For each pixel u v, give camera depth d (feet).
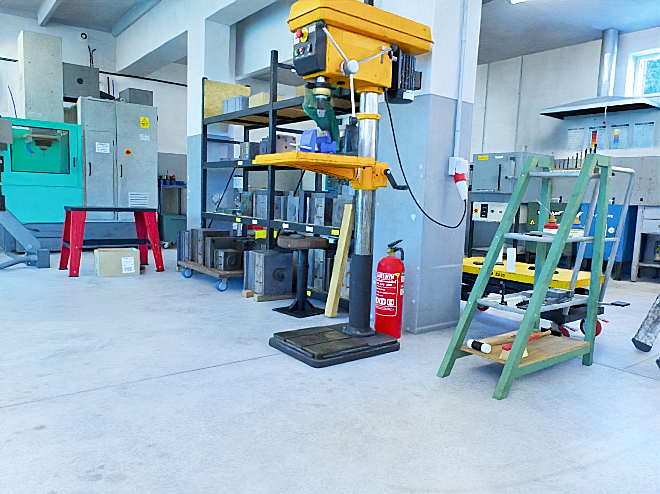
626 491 4.569
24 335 8.582
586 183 7.331
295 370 7.379
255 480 4.521
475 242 24.800
